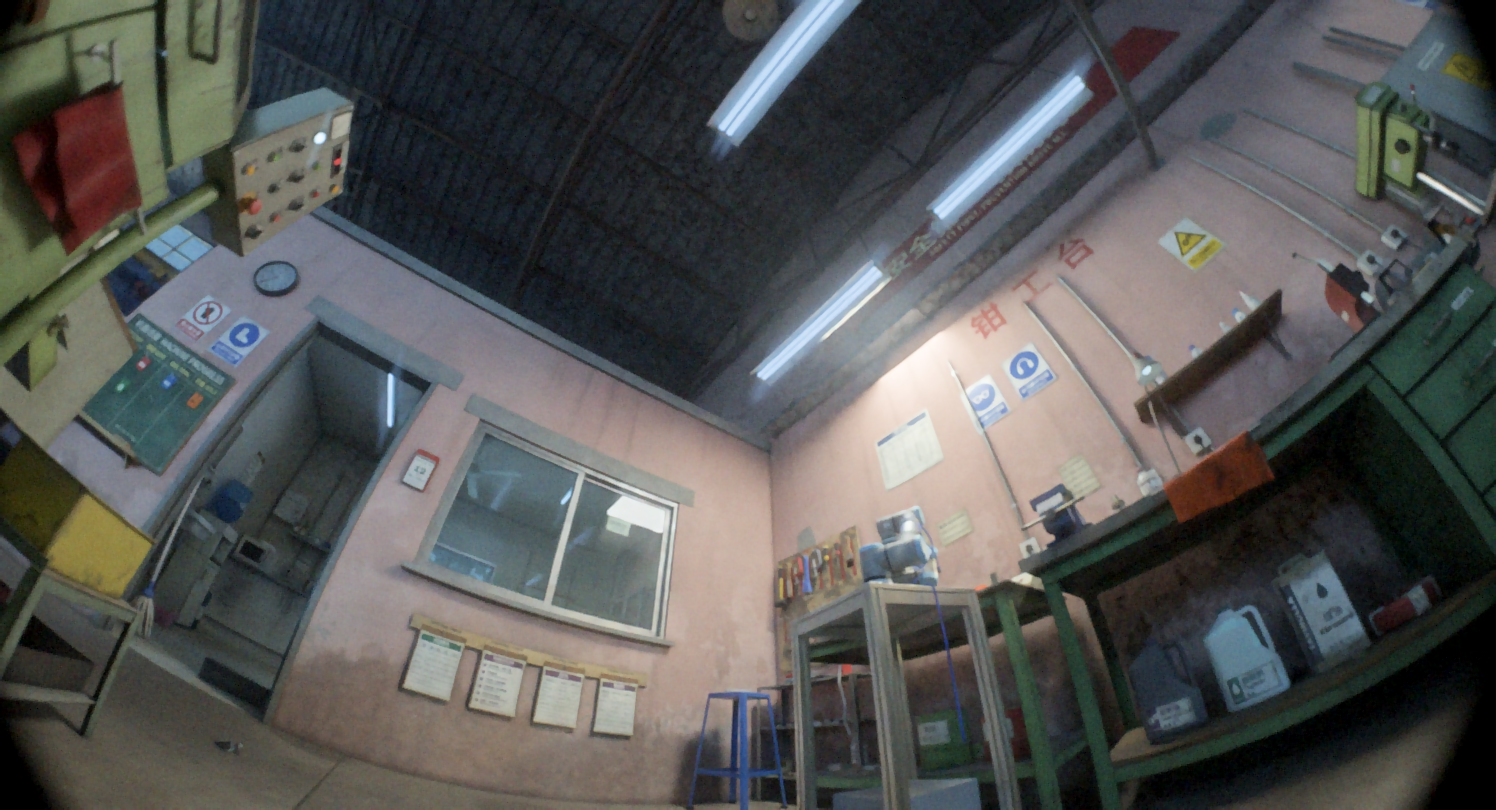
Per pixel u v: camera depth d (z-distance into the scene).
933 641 1.680
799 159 5.085
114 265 0.273
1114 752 0.684
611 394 3.179
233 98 0.375
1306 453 0.715
